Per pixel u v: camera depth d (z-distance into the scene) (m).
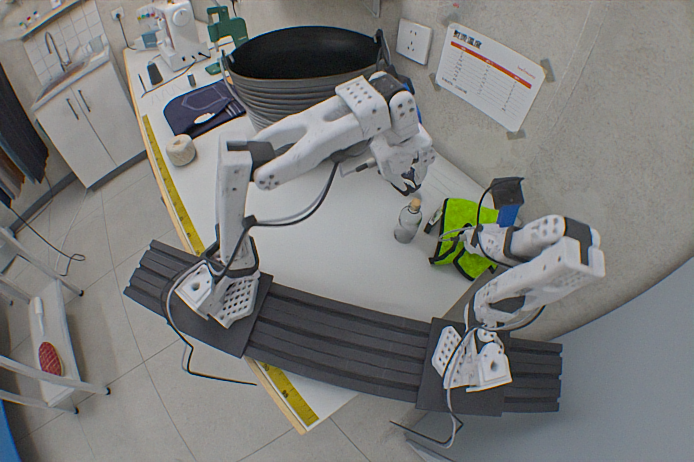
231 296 0.377
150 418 0.844
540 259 0.194
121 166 1.659
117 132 1.437
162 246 0.446
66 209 1.493
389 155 0.291
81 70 1.002
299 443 0.857
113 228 1.406
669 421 0.076
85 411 0.780
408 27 0.491
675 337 0.151
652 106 0.195
